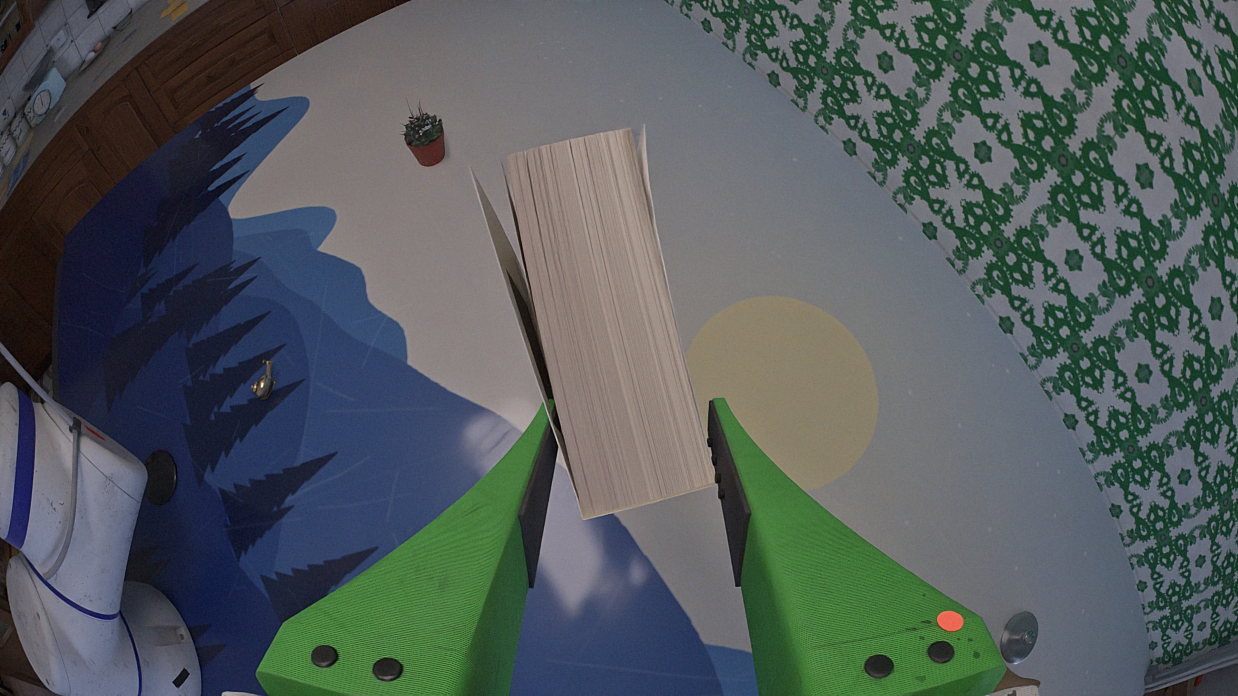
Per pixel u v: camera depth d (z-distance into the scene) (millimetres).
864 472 576
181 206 751
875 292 667
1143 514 456
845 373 624
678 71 832
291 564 534
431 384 622
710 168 746
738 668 496
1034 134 456
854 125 719
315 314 660
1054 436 581
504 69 839
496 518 109
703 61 845
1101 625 459
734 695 484
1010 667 463
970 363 627
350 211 725
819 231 704
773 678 81
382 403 613
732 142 767
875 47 600
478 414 608
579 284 162
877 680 63
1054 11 333
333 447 591
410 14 929
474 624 81
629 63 841
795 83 775
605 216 166
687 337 643
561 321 160
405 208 724
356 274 683
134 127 1246
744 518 111
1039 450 575
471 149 765
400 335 647
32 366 1446
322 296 670
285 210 732
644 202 167
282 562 534
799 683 68
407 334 647
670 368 157
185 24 1095
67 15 865
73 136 1043
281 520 554
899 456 582
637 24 889
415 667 70
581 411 154
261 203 740
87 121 1059
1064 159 433
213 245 712
